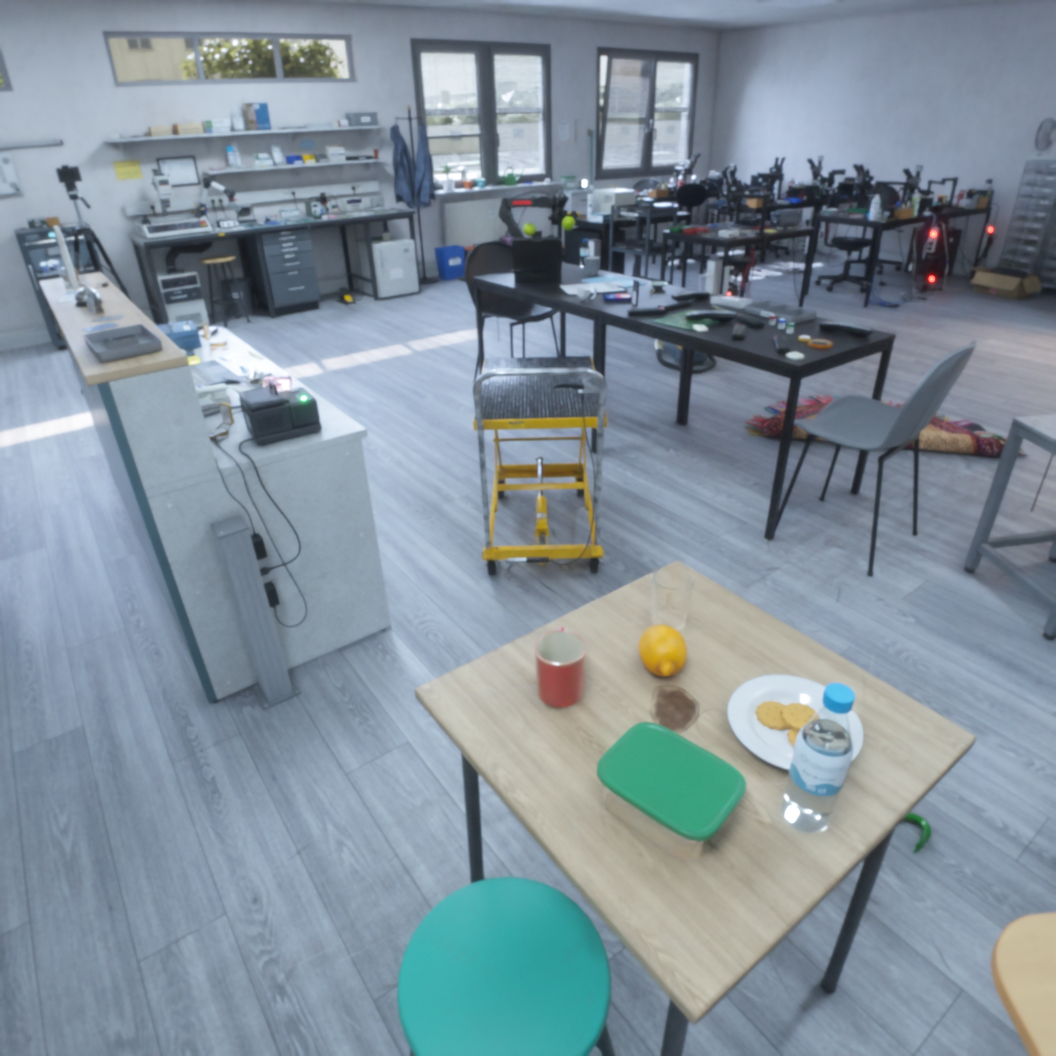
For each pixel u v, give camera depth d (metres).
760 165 9.111
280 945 1.458
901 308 6.194
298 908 1.531
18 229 5.428
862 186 6.509
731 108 9.170
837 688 0.773
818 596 2.494
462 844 1.667
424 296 6.982
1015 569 2.368
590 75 8.073
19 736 1.984
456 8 6.858
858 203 7.594
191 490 1.796
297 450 1.930
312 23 6.174
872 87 7.647
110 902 1.542
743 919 0.761
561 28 7.619
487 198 7.937
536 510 2.839
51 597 2.595
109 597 2.588
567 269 4.125
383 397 4.418
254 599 1.922
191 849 1.662
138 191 5.913
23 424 4.207
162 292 5.793
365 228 6.549
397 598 2.547
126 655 2.296
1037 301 6.416
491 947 1.018
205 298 6.592
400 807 1.763
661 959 0.726
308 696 2.117
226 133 5.918
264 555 1.910
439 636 2.354
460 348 5.330
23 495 3.354
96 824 1.724
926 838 1.609
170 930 1.486
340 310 6.558
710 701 1.054
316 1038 1.300
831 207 6.531
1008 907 1.478
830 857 0.822
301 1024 1.321
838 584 2.554
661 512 3.052
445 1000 0.955
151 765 1.890
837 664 1.116
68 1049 1.275
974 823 1.667
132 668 2.239
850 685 1.074
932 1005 1.315
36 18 5.036
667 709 1.042
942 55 6.975
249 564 1.871
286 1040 1.296
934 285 7.044
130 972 1.406
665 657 1.065
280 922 1.503
